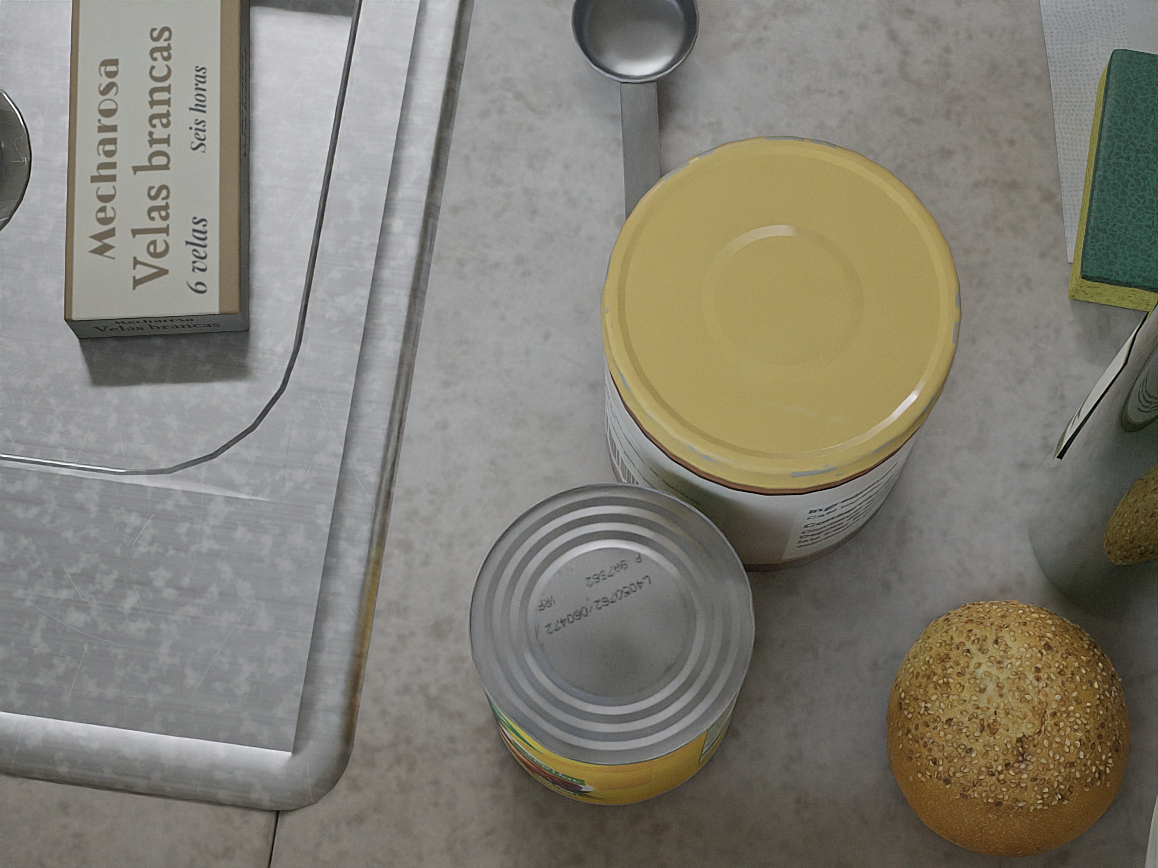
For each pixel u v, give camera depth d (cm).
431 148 73.1
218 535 69.9
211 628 69.1
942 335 58.3
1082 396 70.9
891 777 67.8
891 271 58.8
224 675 68.7
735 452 57.5
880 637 68.9
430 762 68.1
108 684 68.7
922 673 65.9
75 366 89.6
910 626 69.0
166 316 87.5
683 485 61.6
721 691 58.4
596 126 73.6
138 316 87.5
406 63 74.1
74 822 67.8
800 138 59.8
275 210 91.2
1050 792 64.4
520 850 67.4
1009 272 72.0
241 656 68.9
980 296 71.8
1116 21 74.2
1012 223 72.5
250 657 68.8
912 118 73.5
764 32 74.4
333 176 73.0
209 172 89.0
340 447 70.6
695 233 59.2
